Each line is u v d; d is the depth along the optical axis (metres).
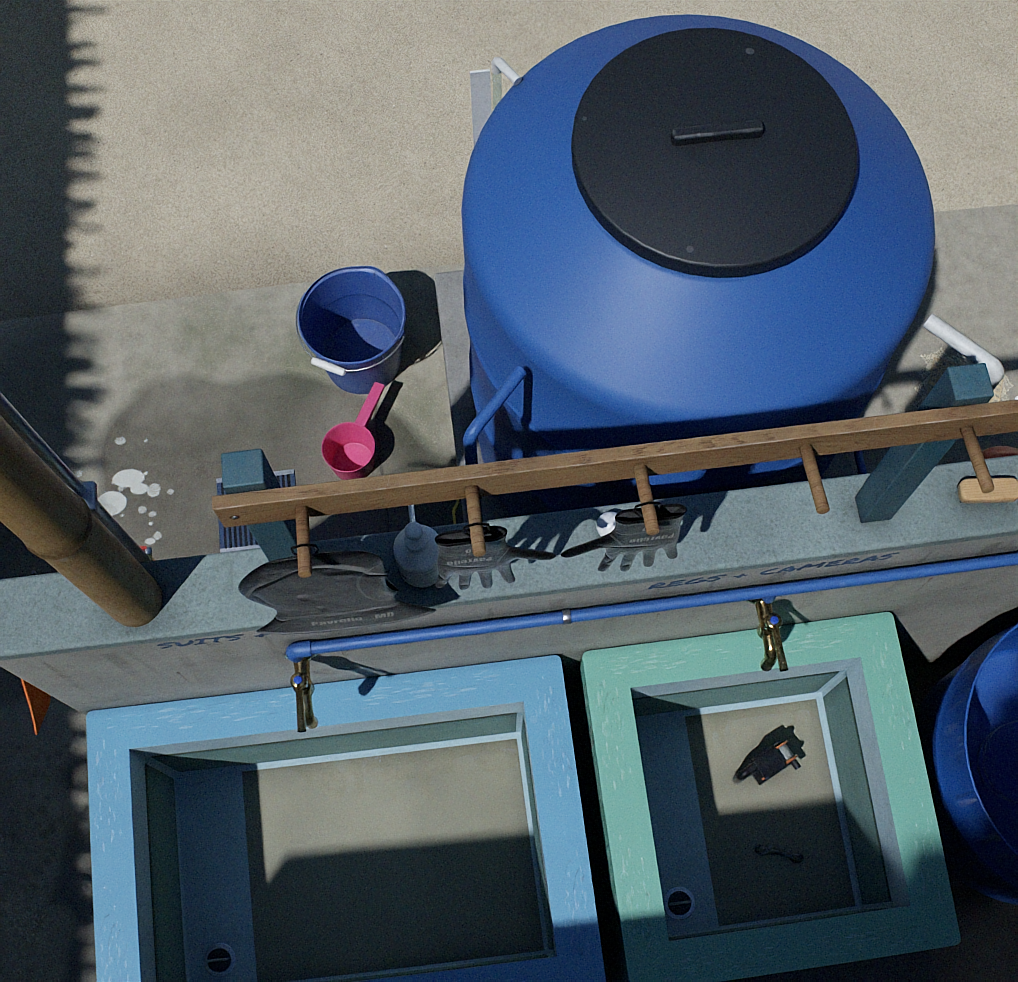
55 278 3.504
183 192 3.586
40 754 3.082
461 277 3.147
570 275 2.014
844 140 1.971
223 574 1.989
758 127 1.943
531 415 2.273
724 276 1.931
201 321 3.452
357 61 3.721
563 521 2.010
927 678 3.115
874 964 2.901
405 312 3.165
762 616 2.209
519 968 2.272
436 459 3.315
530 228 2.051
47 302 3.480
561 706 2.424
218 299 3.473
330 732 2.490
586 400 2.054
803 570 2.106
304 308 3.194
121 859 2.341
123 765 2.397
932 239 2.109
